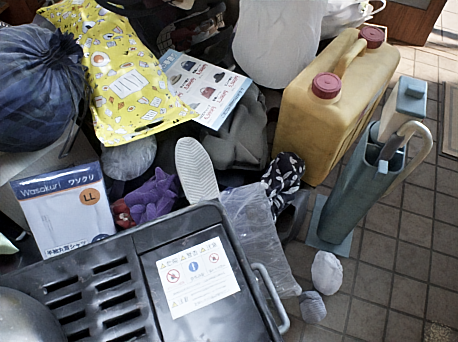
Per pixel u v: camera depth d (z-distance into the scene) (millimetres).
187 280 446
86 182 788
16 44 590
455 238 953
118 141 764
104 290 441
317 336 829
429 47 1383
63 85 658
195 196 846
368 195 686
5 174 750
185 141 895
